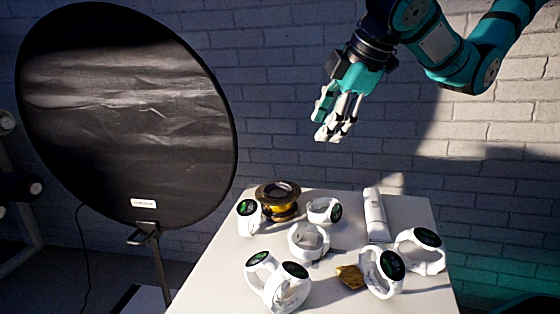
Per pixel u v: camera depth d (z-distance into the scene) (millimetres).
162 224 914
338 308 515
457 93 1141
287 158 1404
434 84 1147
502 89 1104
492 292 1399
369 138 1278
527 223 1253
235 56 1290
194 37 1303
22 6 1449
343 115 544
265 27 1218
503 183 1219
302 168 1404
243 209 655
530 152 1157
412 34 492
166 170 837
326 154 1351
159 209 895
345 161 1341
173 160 819
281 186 747
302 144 1361
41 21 756
